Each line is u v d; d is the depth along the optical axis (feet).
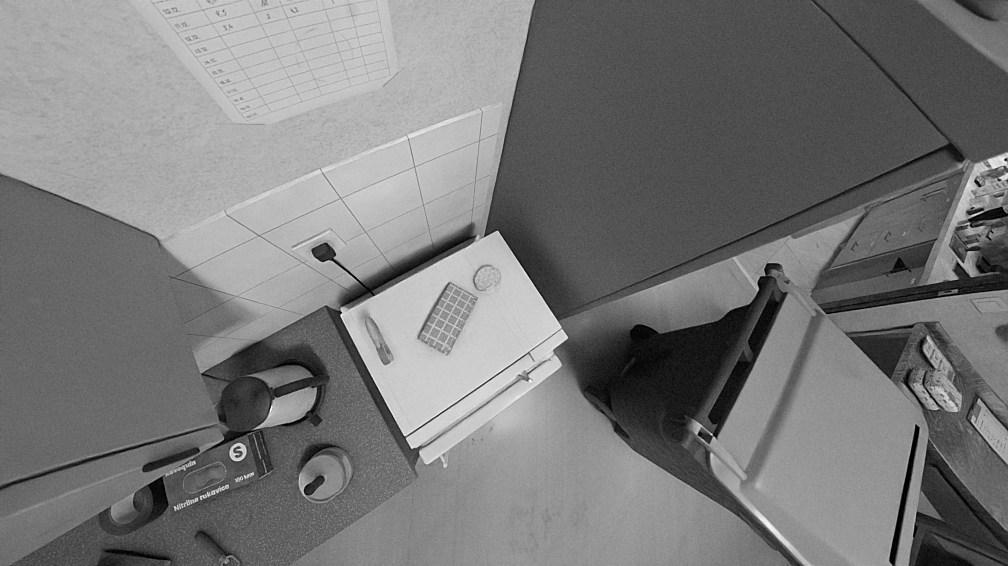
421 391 2.079
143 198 0.967
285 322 2.575
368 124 1.342
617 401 4.757
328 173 1.414
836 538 2.180
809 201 0.766
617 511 5.273
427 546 4.585
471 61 1.358
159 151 0.879
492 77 1.528
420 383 2.094
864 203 0.662
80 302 0.707
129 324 0.823
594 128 1.346
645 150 1.172
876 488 2.361
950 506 3.917
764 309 3.328
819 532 2.197
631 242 1.526
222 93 0.861
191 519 2.056
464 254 2.457
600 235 1.728
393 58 1.121
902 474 2.422
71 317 0.668
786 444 2.492
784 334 3.014
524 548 4.824
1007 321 3.677
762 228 0.945
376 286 3.242
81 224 0.810
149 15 0.608
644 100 1.060
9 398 0.503
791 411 2.619
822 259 8.436
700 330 4.261
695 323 6.835
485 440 5.278
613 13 0.975
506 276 2.464
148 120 0.788
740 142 0.853
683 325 6.757
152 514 1.916
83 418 0.590
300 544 2.165
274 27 0.799
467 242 3.439
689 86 0.898
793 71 0.655
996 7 0.470
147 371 0.807
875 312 5.145
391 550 4.471
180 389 0.890
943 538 5.517
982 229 5.933
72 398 0.589
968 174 6.835
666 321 6.706
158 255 1.085
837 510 2.273
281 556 2.110
